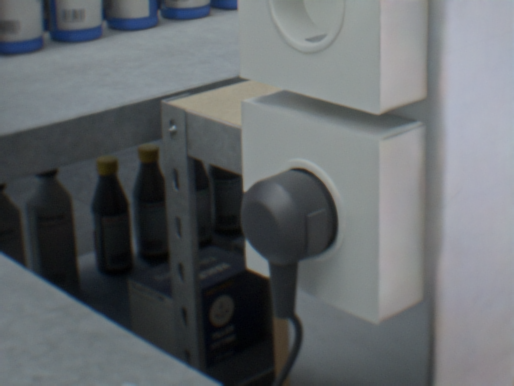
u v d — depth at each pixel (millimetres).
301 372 544
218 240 1655
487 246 495
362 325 507
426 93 458
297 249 449
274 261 458
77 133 1027
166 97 1103
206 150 1035
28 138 986
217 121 1016
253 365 1282
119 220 1508
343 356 520
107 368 567
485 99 477
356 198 453
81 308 636
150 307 1256
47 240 1418
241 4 485
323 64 455
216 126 1018
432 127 459
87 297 1452
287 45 468
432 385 483
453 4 450
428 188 465
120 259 1518
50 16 1316
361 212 452
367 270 455
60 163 1016
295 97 500
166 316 1238
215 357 1280
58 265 1428
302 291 487
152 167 1560
